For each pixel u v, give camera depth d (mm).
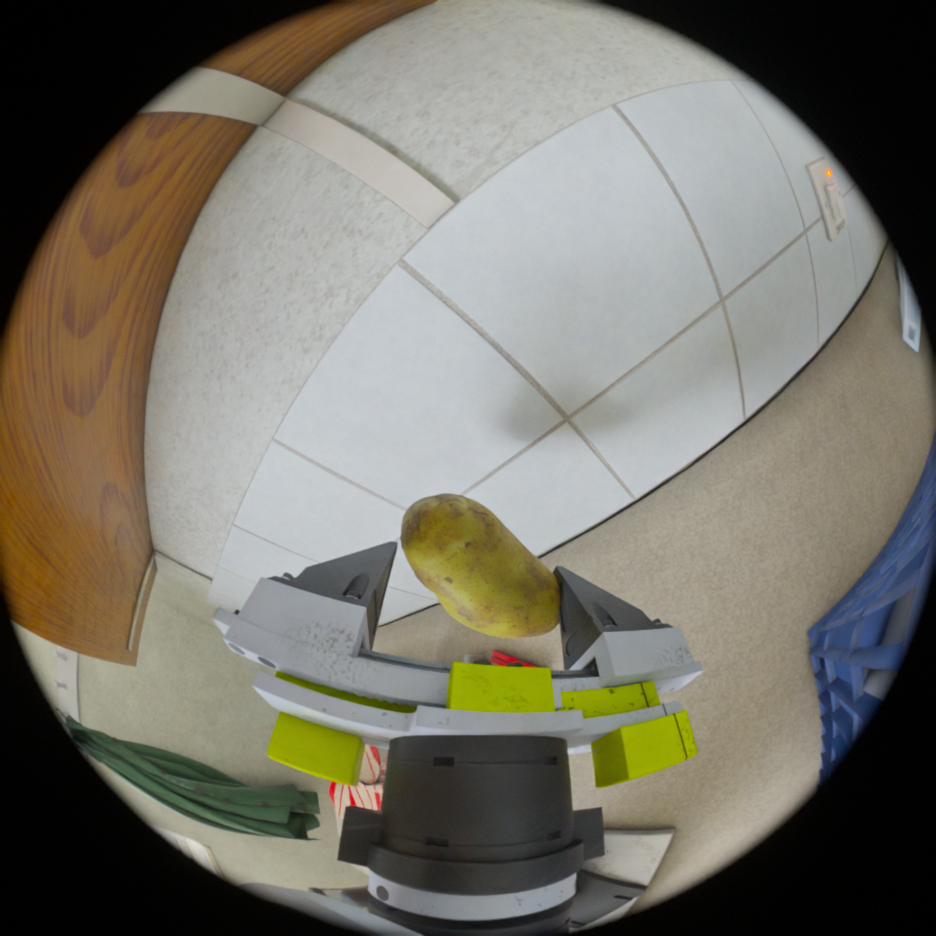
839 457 129
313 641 79
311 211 110
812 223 66
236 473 231
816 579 119
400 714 66
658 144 77
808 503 150
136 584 244
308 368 176
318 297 146
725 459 237
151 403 164
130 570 214
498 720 60
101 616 116
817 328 144
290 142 76
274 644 73
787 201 67
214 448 208
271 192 95
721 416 224
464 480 250
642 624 108
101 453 106
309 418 192
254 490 236
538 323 163
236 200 91
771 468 193
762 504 191
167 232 70
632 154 86
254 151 72
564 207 115
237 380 171
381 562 135
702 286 141
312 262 131
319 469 226
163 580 417
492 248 131
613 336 170
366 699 73
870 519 82
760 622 148
